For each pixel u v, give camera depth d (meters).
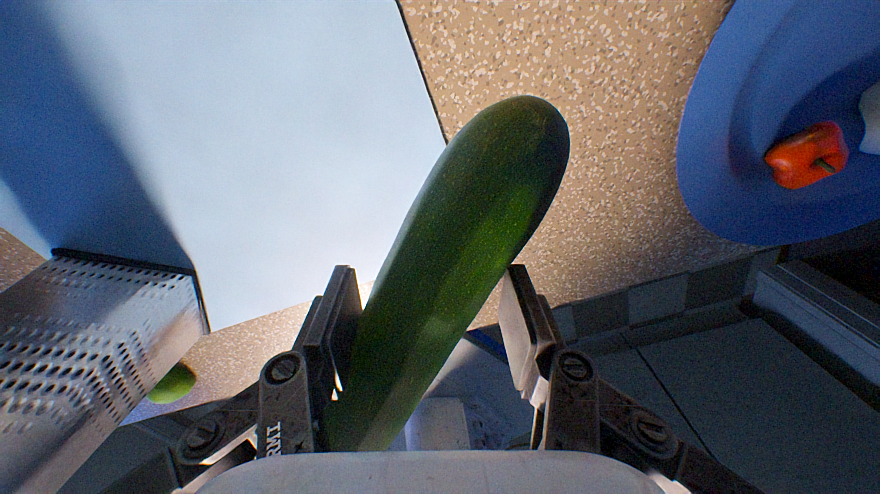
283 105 0.203
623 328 1.748
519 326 0.103
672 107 0.215
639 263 0.294
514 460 0.061
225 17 0.176
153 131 0.209
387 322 0.110
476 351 0.464
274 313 0.313
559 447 0.068
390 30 0.182
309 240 0.263
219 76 0.192
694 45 0.194
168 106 0.200
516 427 0.604
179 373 0.351
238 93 0.198
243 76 0.192
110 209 0.239
